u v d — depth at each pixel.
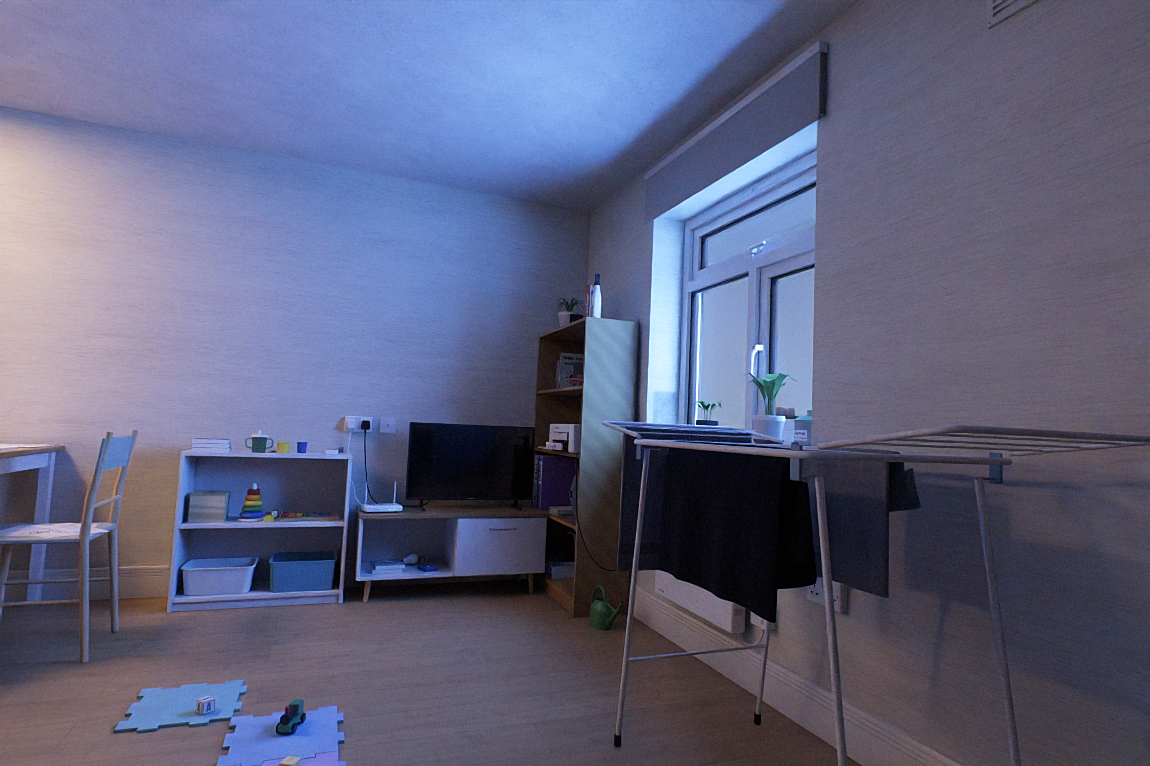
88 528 2.356
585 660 2.574
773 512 1.310
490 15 2.226
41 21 2.375
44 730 1.833
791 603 2.180
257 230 3.453
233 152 3.428
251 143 3.365
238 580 3.090
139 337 3.230
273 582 3.137
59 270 3.121
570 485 3.815
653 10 2.162
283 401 3.460
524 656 2.588
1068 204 1.432
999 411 1.548
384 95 2.807
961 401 1.643
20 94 2.942
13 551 3.004
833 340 2.078
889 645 1.799
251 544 3.343
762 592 1.314
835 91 2.146
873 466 1.387
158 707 1.984
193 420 3.300
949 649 1.629
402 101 2.852
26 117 3.101
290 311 3.494
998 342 1.562
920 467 1.743
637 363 3.402
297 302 3.510
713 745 1.917
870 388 1.923
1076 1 1.445
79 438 3.118
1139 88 1.318
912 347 1.793
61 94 2.925
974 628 1.571
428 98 2.816
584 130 3.054
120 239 3.220
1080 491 1.371
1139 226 1.302
